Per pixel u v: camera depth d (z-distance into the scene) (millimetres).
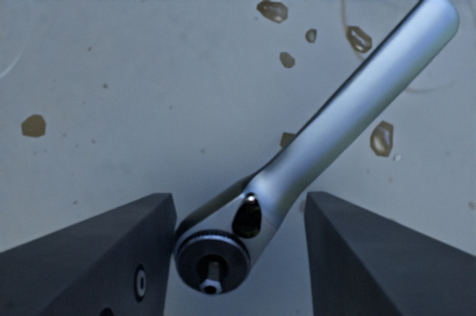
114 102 199
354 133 93
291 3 187
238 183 102
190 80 194
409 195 182
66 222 204
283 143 189
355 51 183
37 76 205
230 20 191
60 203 204
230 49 191
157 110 196
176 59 194
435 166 180
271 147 190
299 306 190
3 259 50
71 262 52
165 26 195
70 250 57
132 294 69
